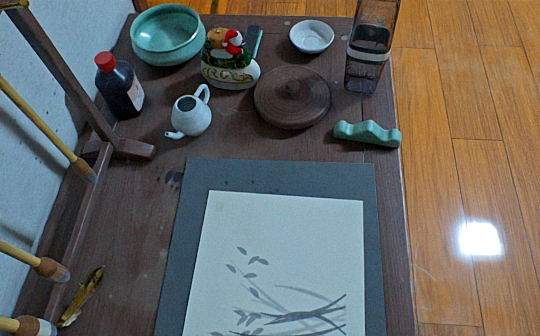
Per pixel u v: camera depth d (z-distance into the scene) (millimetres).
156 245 589
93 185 585
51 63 471
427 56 1772
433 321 1216
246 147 669
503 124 1571
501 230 1352
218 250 576
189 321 527
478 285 1263
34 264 410
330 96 683
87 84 720
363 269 552
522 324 1199
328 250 569
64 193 640
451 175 1467
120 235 599
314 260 563
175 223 602
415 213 1398
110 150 627
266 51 781
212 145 674
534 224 1357
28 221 578
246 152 664
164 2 2043
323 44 769
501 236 1341
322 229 586
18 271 561
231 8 1994
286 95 681
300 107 668
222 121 699
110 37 795
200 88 664
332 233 582
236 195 619
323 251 569
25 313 546
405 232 582
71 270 532
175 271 565
